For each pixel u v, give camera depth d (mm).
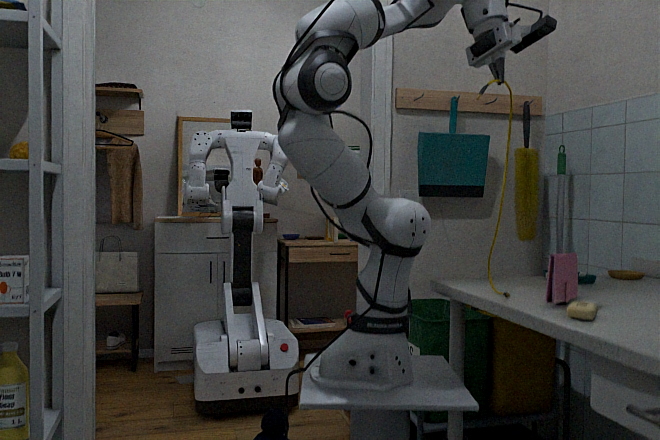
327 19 1119
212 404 2862
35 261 1446
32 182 1438
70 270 1753
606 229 1857
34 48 1428
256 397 2917
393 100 2009
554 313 1136
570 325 1032
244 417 2938
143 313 3959
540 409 1770
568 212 2036
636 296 1344
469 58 1319
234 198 3203
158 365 3671
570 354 2023
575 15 2007
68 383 1761
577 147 1992
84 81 1754
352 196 1177
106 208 3824
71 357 1763
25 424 1507
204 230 3665
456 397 1147
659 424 792
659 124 1655
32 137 1434
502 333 1724
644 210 1707
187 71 3975
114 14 3843
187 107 3983
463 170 2013
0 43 1636
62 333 1729
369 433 1219
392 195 2020
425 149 1961
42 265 1462
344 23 1126
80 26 1736
